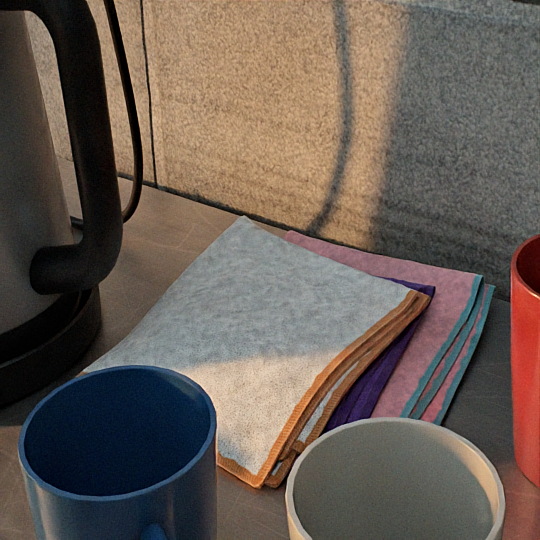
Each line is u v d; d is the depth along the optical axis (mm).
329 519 397
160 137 823
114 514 363
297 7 699
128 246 741
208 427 407
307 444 522
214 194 807
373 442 395
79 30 511
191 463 376
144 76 811
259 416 534
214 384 552
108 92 843
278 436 524
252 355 561
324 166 730
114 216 549
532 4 596
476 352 609
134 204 731
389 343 573
